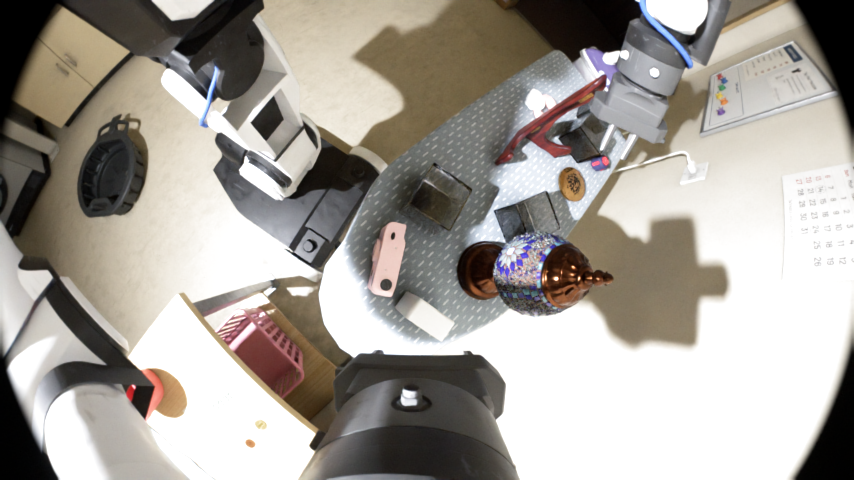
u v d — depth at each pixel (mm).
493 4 1661
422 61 1458
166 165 1037
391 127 1383
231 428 420
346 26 1342
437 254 504
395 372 172
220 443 406
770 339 187
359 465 62
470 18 1585
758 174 355
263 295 989
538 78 607
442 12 1527
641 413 295
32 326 54
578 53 1875
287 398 979
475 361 185
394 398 103
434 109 1457
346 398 139
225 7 216
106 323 105
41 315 63
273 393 471
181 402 391
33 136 505
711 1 134
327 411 1084
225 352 437
